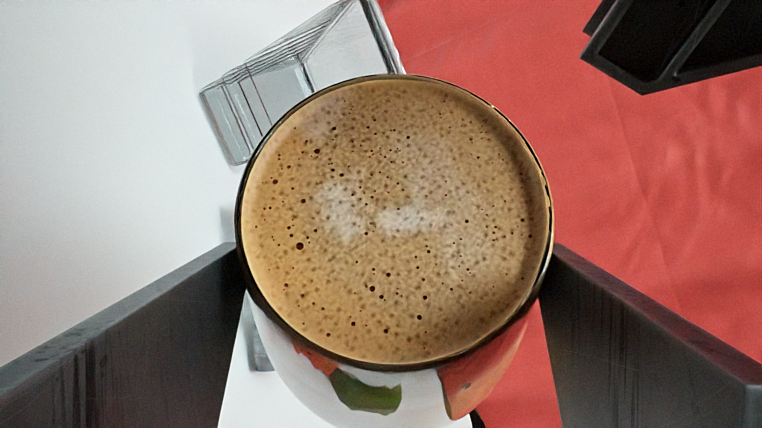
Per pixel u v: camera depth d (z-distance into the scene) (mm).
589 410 88
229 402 315
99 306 267
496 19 573
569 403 98
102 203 283
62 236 261
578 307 94
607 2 134
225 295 109
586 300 90
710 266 468
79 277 263
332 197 109
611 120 521
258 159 111
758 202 464
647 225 504
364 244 106
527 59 545
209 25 392
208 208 343
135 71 325
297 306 102
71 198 270
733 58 75
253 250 105
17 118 259
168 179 323
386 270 104
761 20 76
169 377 82
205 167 351
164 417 80
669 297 490
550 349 111
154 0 354
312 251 106
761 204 463
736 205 471
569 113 545
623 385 75
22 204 250
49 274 251
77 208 271
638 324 70
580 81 541
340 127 115
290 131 114
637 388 71
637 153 496
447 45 596
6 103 256
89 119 291
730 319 473
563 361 102
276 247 106
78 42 298
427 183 110
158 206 312
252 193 109
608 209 512
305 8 512
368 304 102
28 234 248
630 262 505
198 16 385
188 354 90
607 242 521
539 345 552
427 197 109
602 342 83
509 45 550
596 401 85
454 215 108
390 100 117
